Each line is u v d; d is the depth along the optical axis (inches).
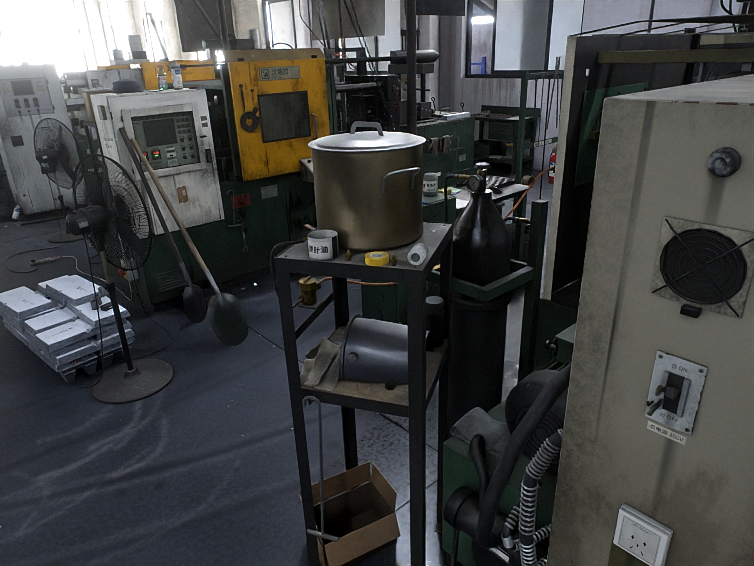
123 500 92.96
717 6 239.27
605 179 32.50
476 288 67.70
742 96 29.10
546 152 322.85
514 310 154.79
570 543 43.09
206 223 164.68
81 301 135.52
